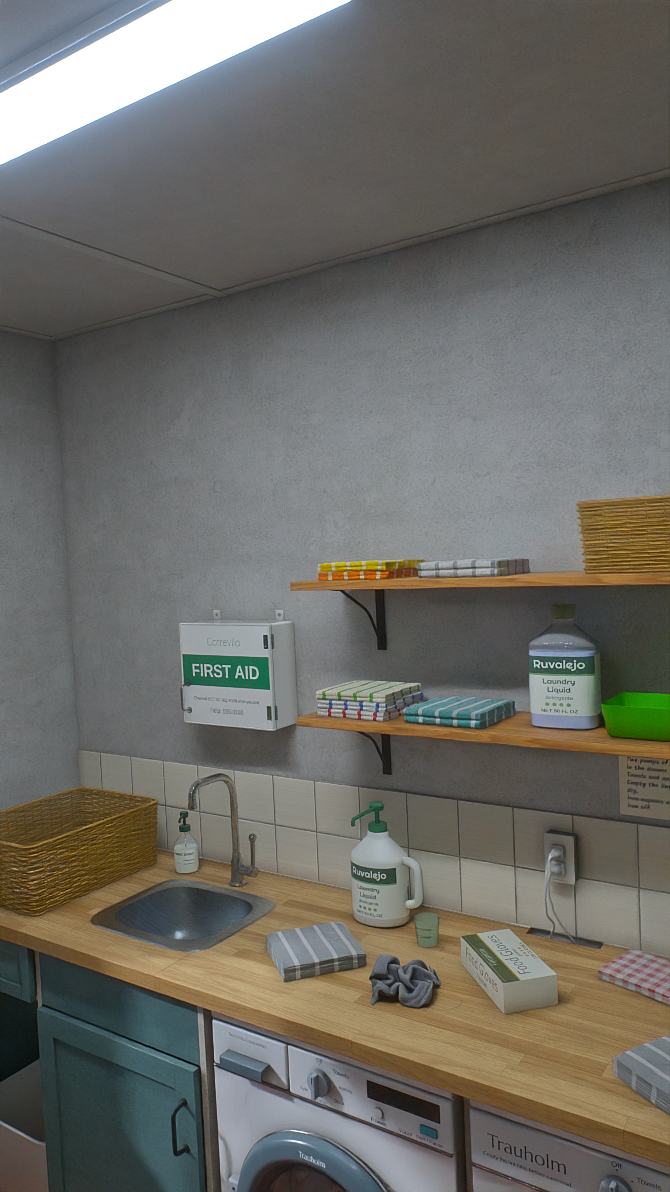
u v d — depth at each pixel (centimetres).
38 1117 276.3
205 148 163.2
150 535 278.2
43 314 266.0
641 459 192.1
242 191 183.1
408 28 128.5
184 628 256.6
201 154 165.5
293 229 205.8
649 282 188.6
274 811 256.4
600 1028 168.4
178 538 271.5
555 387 201.7
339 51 133.6
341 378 234.1
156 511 276.0
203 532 265.5
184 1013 197.8
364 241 216.0
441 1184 163.2
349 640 238.5
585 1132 142.9
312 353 238.7
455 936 211.0
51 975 224.1
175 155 165.5
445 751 224.3
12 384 283.8
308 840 250.1
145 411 275.6
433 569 196.5
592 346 196.3
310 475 241.9
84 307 260.7
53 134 143.2
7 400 282.1
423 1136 164.2
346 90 145.0
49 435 295.8
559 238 198.8
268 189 182.7
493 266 208.0
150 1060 202.3
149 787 285.3
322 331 236.4
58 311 263.6
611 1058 158.4
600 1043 163.3
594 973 189.9
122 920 236.2
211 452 261.5
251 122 154.2
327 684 243.7
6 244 207.1
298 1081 180.4
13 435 283.9
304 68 137.8
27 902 234.2
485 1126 156.7
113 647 291.6
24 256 215.6
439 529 220.9
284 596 249.9
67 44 125.3
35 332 286.1
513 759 214.0
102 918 230.5
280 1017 177.9
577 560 201.6
